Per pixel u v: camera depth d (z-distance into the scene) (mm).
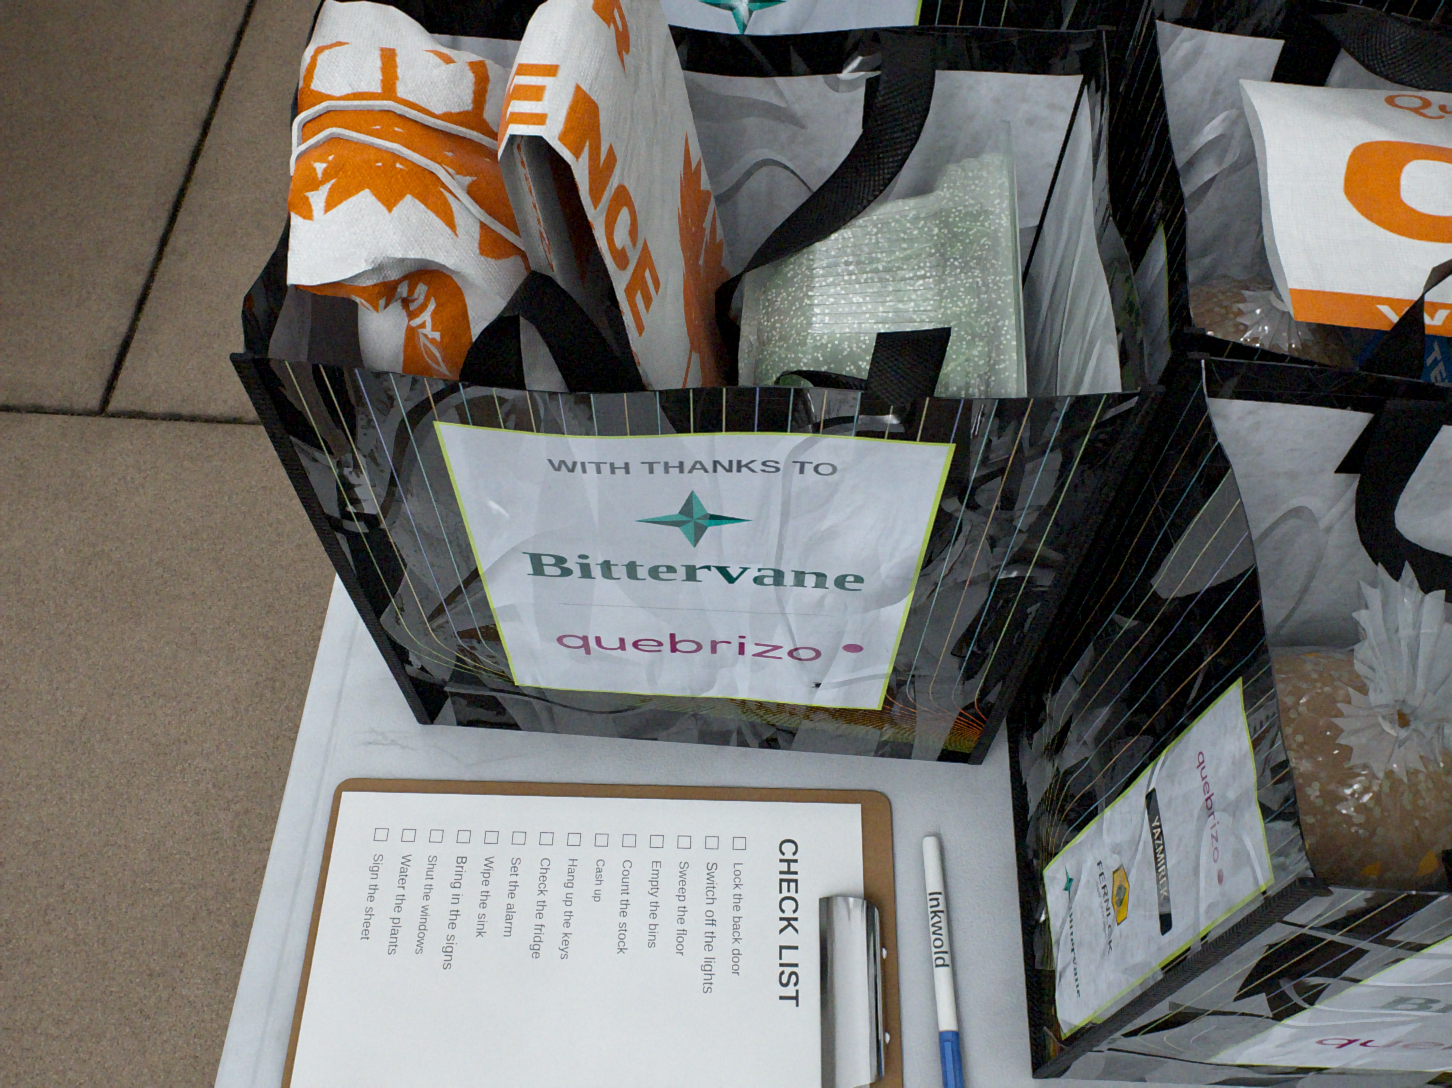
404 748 766
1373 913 392
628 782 757
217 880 1339
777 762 764
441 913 713
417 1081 670
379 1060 675
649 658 672
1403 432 501
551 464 524
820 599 604
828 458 505
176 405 1639
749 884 723
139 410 1637
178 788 1388
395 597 634
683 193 558
